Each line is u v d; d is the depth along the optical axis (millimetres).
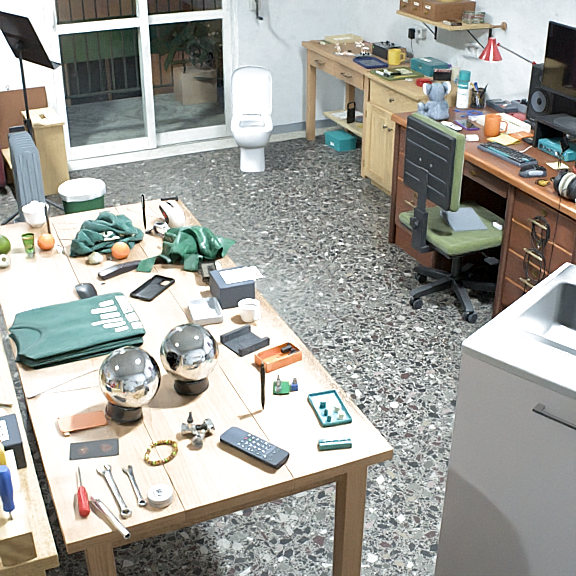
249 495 1789
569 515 2000
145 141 6157
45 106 5632
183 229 2778
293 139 6410
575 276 2333
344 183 5571
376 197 5350
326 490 2923
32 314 2392
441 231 3865
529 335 2051
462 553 2306
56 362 2217
